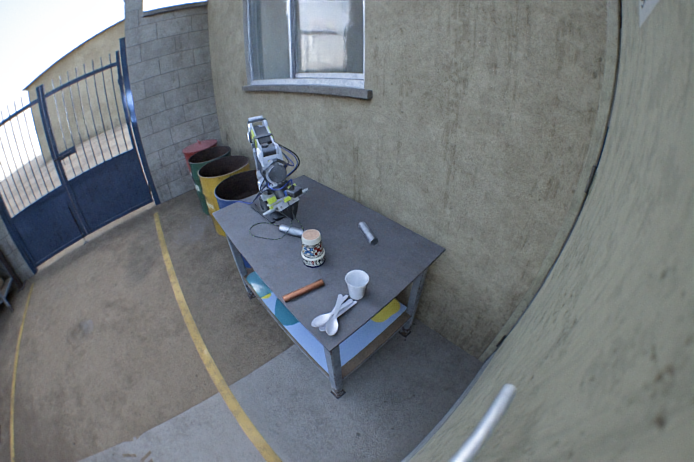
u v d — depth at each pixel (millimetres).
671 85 74
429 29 696
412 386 1063
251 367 1137
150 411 796
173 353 1126
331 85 1191
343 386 1079
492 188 799
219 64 2109
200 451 704
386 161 1120
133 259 1751
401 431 873
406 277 859
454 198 937
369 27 855
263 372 1120
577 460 56
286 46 1862
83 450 408
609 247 214
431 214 1053
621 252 168
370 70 960
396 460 755
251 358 1181
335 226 1105
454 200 940
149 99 1976
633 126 203
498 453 163
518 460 117
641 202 145
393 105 963
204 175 1961
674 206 76
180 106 2282
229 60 1900
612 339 111
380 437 855
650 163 133
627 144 229
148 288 1507
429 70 780
